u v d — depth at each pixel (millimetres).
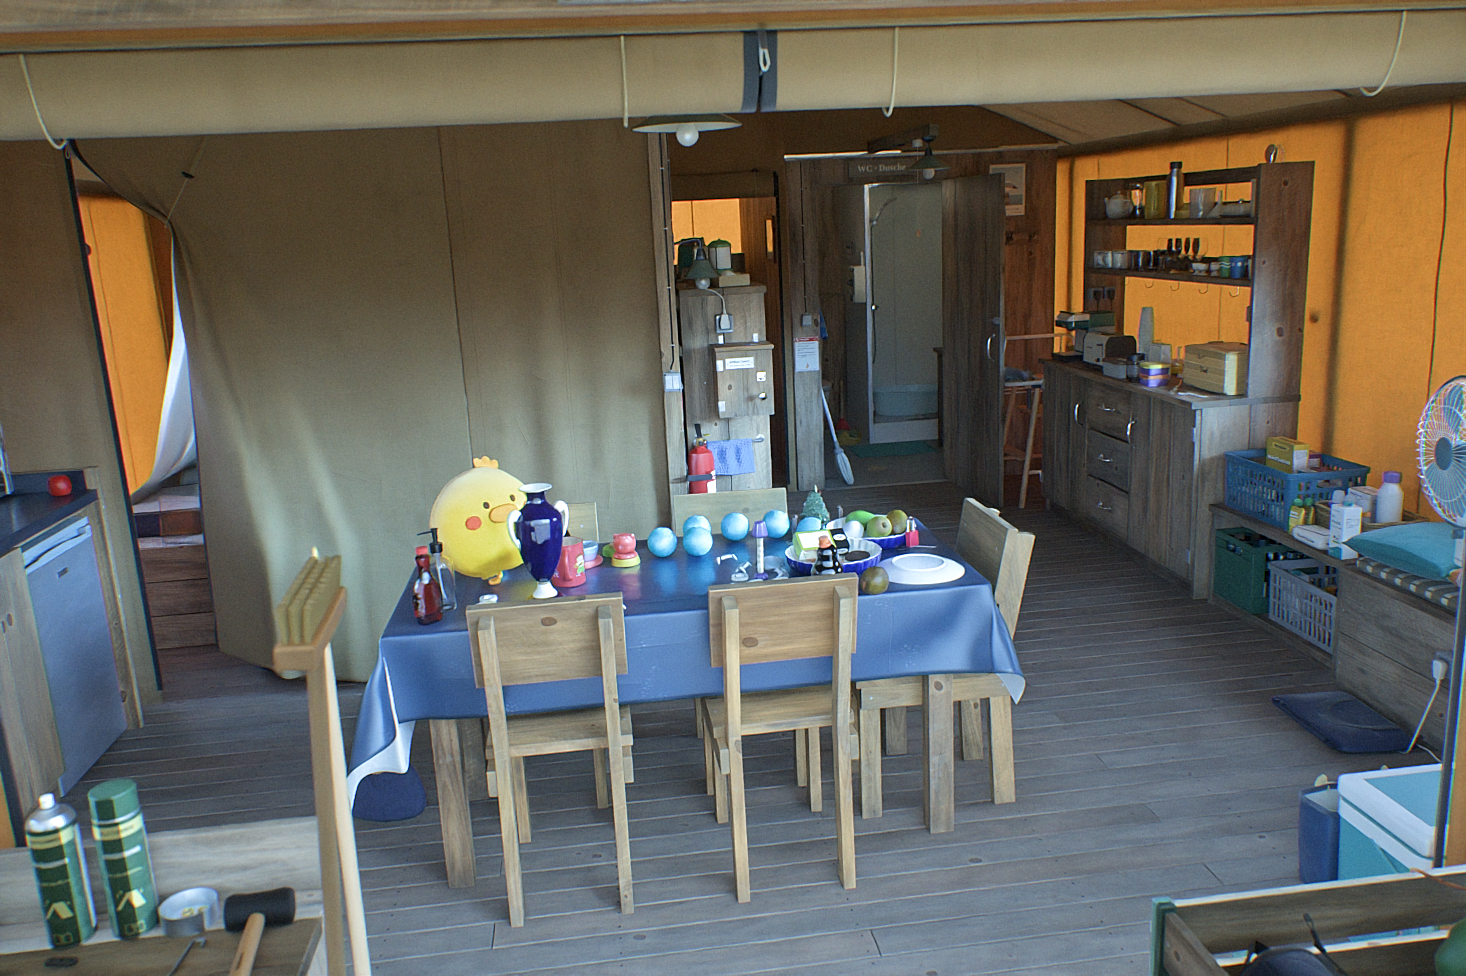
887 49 1797
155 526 5285
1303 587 4404
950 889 3018
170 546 5037
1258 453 4909
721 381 4436
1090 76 1858
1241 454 4898
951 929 2850
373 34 1679
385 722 2843
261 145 4085
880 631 3036
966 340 7014
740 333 4566
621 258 4334
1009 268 7337
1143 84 1881
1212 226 5644
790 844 3273
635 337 4406
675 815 3467
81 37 1628
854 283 8639
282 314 4248
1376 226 4483
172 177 4082
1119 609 5025
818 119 6964
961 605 3060
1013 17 1792
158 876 1791
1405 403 4389
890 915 2919
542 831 3411
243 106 1705
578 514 3752
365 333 4268
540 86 1749
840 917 2921
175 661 4967
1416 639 3694
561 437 4448
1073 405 6166
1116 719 3960
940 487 7397
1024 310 7411
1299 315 4867
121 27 1592
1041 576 5524
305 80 1701
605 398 4443
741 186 6843
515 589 3211
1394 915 2020
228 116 1712
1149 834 3232
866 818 3392
